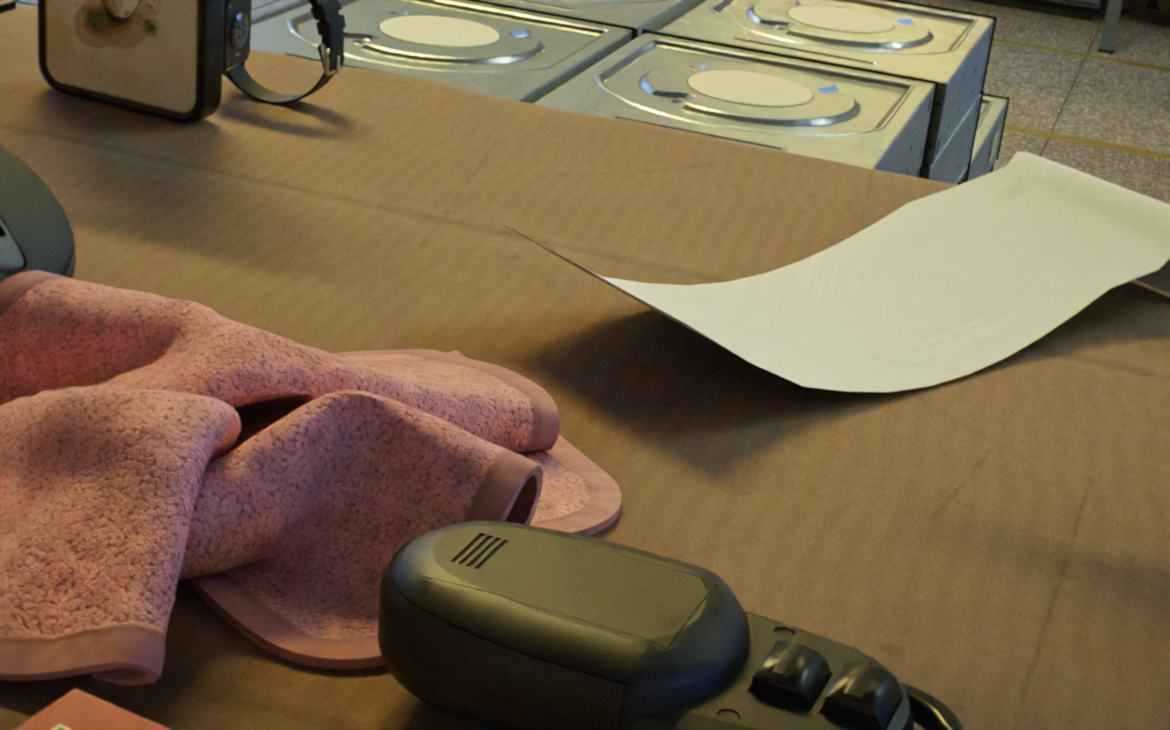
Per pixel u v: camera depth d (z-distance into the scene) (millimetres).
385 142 676
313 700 348
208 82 663
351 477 386
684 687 315
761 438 472
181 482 355
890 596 405
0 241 490
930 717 325
